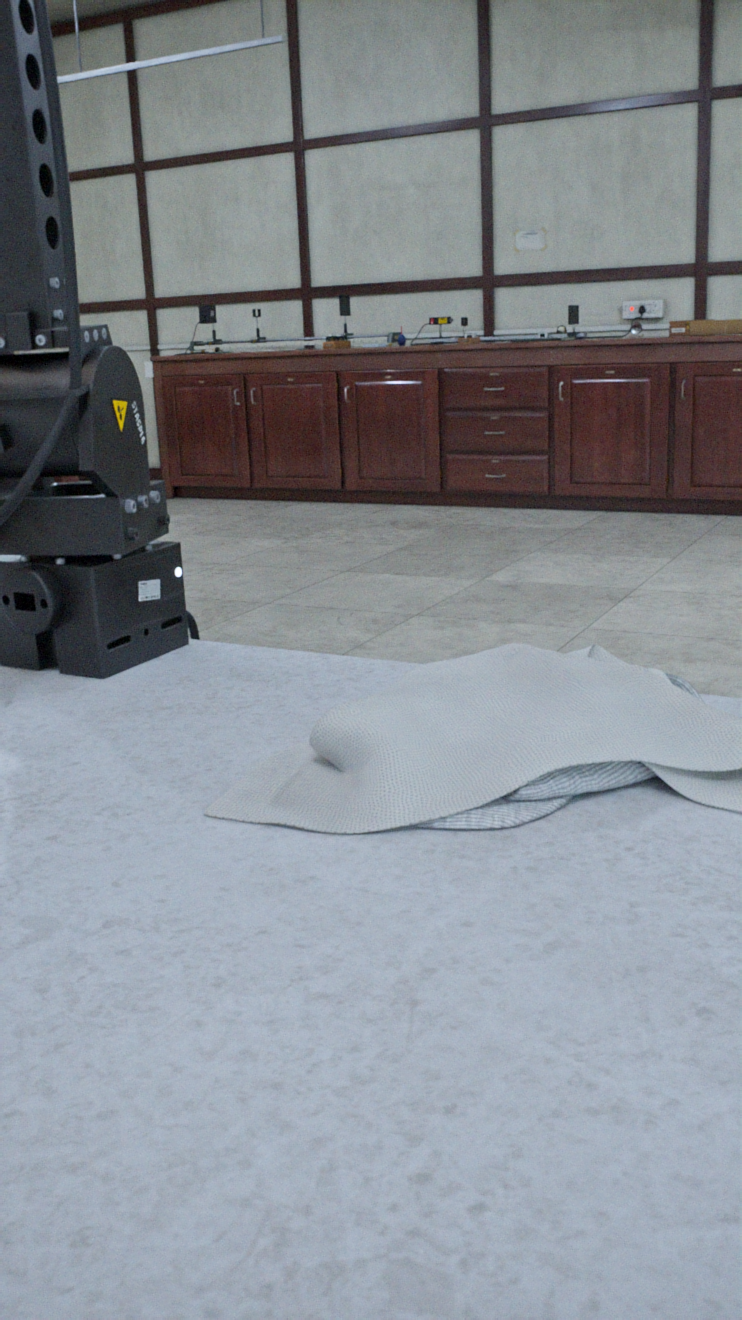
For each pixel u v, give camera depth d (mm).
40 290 626
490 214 6515
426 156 6622
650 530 5406
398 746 487
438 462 6297
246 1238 252
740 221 5946
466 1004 337
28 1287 241
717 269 6039
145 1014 339
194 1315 232
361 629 3855
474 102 6416
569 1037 319
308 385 6546
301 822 462
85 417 622
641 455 5777
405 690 567
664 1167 267
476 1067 308
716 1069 302
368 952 368
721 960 353
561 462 5979
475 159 6497
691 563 4647
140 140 7443
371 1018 332
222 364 6785
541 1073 304
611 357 5735
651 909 386
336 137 6820
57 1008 344
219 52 5038
